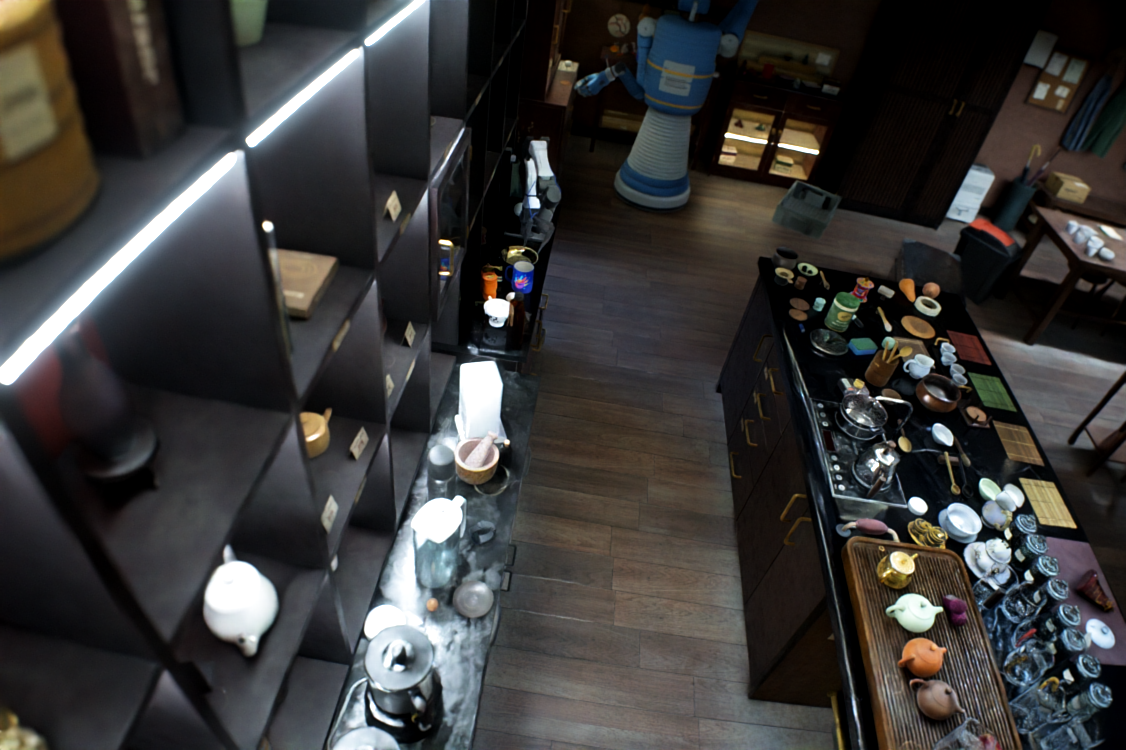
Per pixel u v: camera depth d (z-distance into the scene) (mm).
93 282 476
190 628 1083
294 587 1170
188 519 780
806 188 5463
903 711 1482
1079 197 5409
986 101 4734
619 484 3028
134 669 640
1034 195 5757
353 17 911
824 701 2328
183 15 573
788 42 5185
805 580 2028
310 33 897
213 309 811
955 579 1789
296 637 1103
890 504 2023
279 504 1083
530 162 2674
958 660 1595
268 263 772
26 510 473
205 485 819
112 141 571
